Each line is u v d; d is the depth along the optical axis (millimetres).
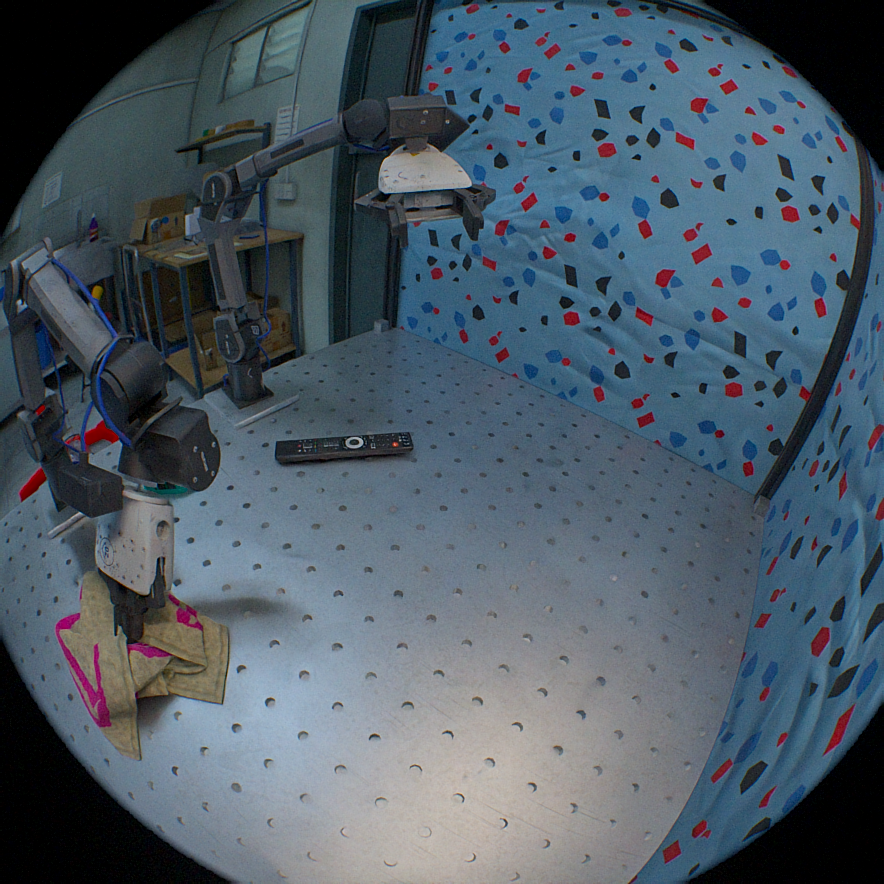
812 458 529
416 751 341
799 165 410
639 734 362
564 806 294
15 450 1353
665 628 483
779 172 447
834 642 231
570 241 763
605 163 643
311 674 393
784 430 642
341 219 1786
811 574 363
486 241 873
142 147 1856
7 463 1257
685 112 498
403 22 1146
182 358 2012
